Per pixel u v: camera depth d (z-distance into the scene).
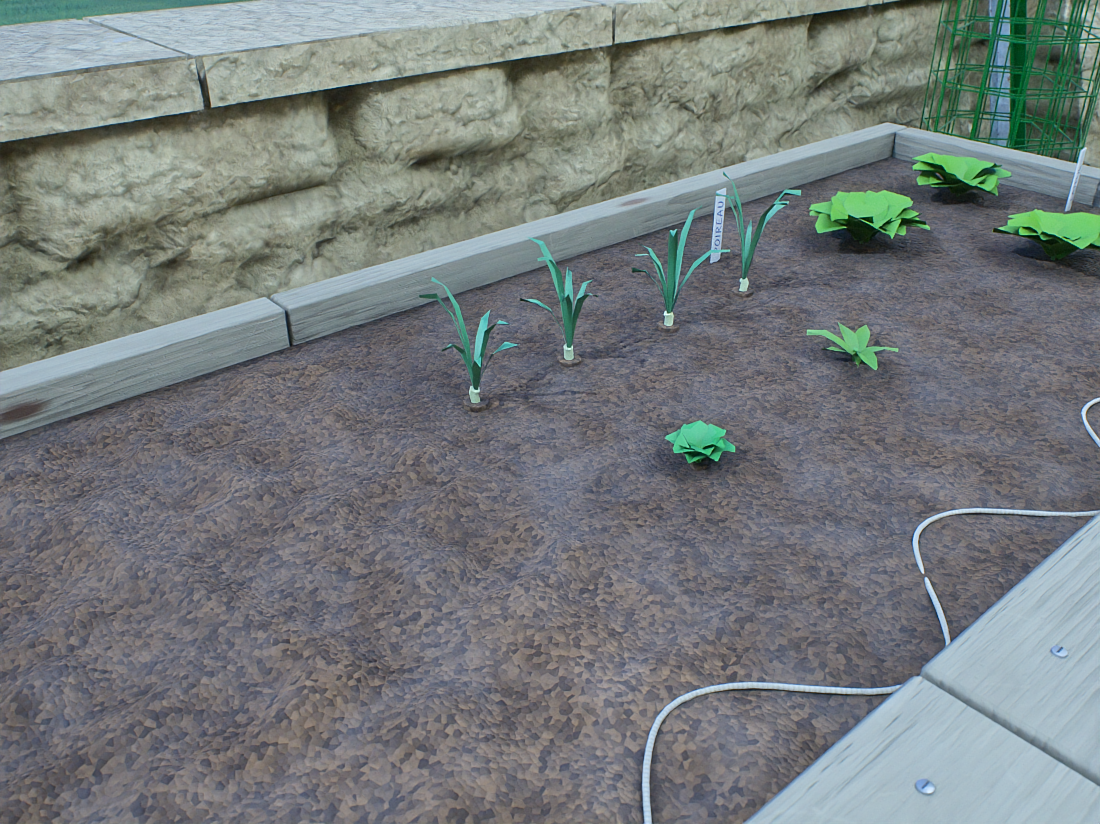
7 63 0.855
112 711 0.526
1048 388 0.845
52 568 0.636
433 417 0.795
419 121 1.066
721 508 0.689
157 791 0.477
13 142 0.824
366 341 0.920
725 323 0.952
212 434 0.773
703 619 0.592
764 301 1.003
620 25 1.188
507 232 1.066
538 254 1.072
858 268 1.083
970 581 0.621
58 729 0.518
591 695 0.533
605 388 0.839
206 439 0.768
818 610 0.596
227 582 0.618
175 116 0.901
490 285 1.037
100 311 0.923
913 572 0.627
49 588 0.617
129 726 0.509
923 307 0.994
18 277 0.875
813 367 0.877
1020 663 0.469
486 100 1.113
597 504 0.694
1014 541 0.660
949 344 0.913
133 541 0.651
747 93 1.421
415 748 0.503
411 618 0.591
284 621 0.586
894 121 1.691
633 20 1.199
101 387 0.805
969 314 0.977
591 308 0.993
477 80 1.091
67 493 0.704
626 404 0.817
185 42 0.949
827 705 0.534
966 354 0.900
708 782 0.490
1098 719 0.438
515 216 1.221
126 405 0.813
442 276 0.996
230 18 1.075
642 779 0.493
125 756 0.498
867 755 0.421
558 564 0.632
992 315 0.975
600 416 0.804
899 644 0.573
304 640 0.568
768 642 0.574
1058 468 0.732
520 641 0.572
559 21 1.123
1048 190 1.312
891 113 1.688
